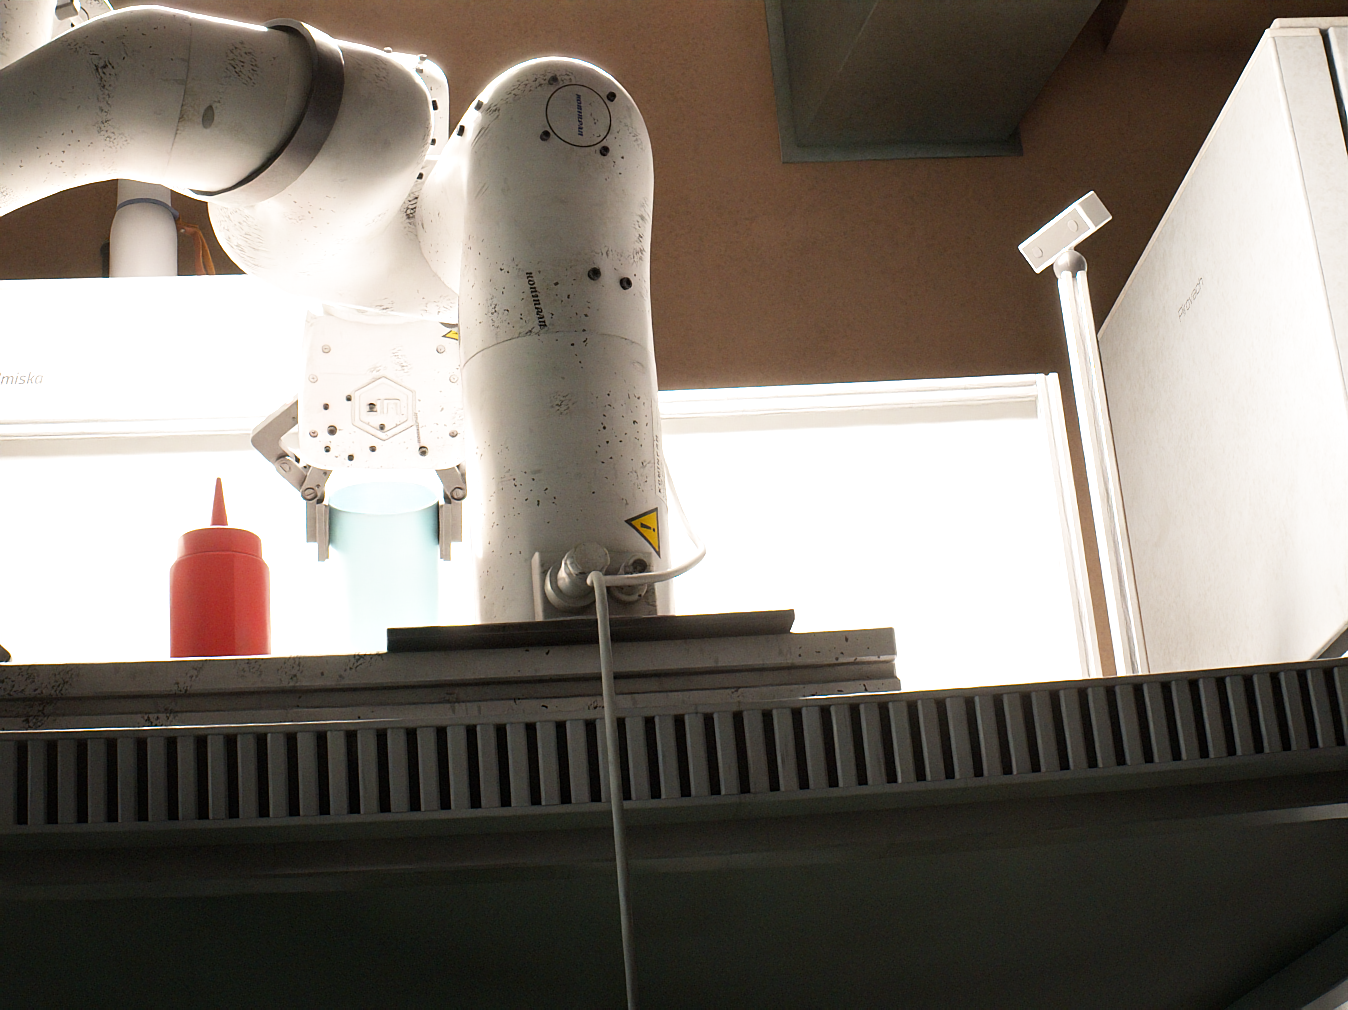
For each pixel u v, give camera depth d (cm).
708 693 120.1
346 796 111.7
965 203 360.4
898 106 353.8
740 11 370.9
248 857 113.7
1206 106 372.3
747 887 137.6
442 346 162.0
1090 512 340.5
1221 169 280.8
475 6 366.4
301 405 162.0
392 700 118.9
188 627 138.5
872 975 163.5
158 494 239.1
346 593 166.9
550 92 136.5
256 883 114.3
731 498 245.4
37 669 116.9
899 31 336.8
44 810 109.8
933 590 243.1
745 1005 168.8
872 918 147.8
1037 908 150.1
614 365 131.2
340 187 134.0
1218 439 282.7
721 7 370.9
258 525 238.9
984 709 116.8
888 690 121.1
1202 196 287.2
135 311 265.0
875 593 242.4
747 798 113.6
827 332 348.7
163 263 288.3
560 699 119.2
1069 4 335.1
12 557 234.5
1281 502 263.4
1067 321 229.9
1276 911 159.4
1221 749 117.0
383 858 114.5
